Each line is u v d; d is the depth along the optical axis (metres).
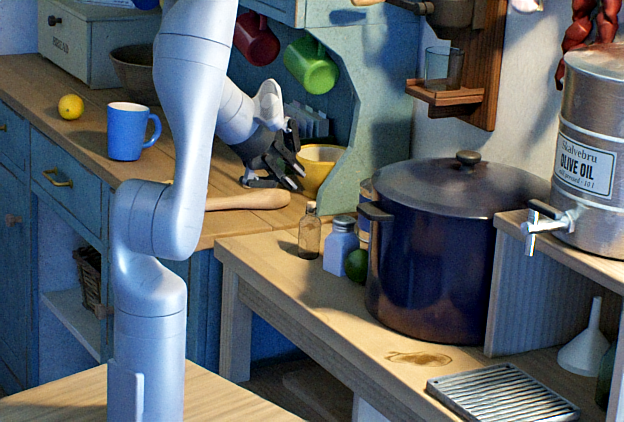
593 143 1.856
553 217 1.833
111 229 1.711
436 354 2.116
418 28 2.655
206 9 1.703
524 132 2.431
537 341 2.146
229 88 2.035
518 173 2.229
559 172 1.928
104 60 3.485
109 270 2.996
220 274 2.610
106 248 2.997
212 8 1.705
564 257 1.912
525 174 2.239
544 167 2.394
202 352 2.645
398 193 2.138
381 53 2.632
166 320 1.742
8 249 3.654
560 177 1.925
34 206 3.435
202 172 1.718
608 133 1.837
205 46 1.702
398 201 2.119
